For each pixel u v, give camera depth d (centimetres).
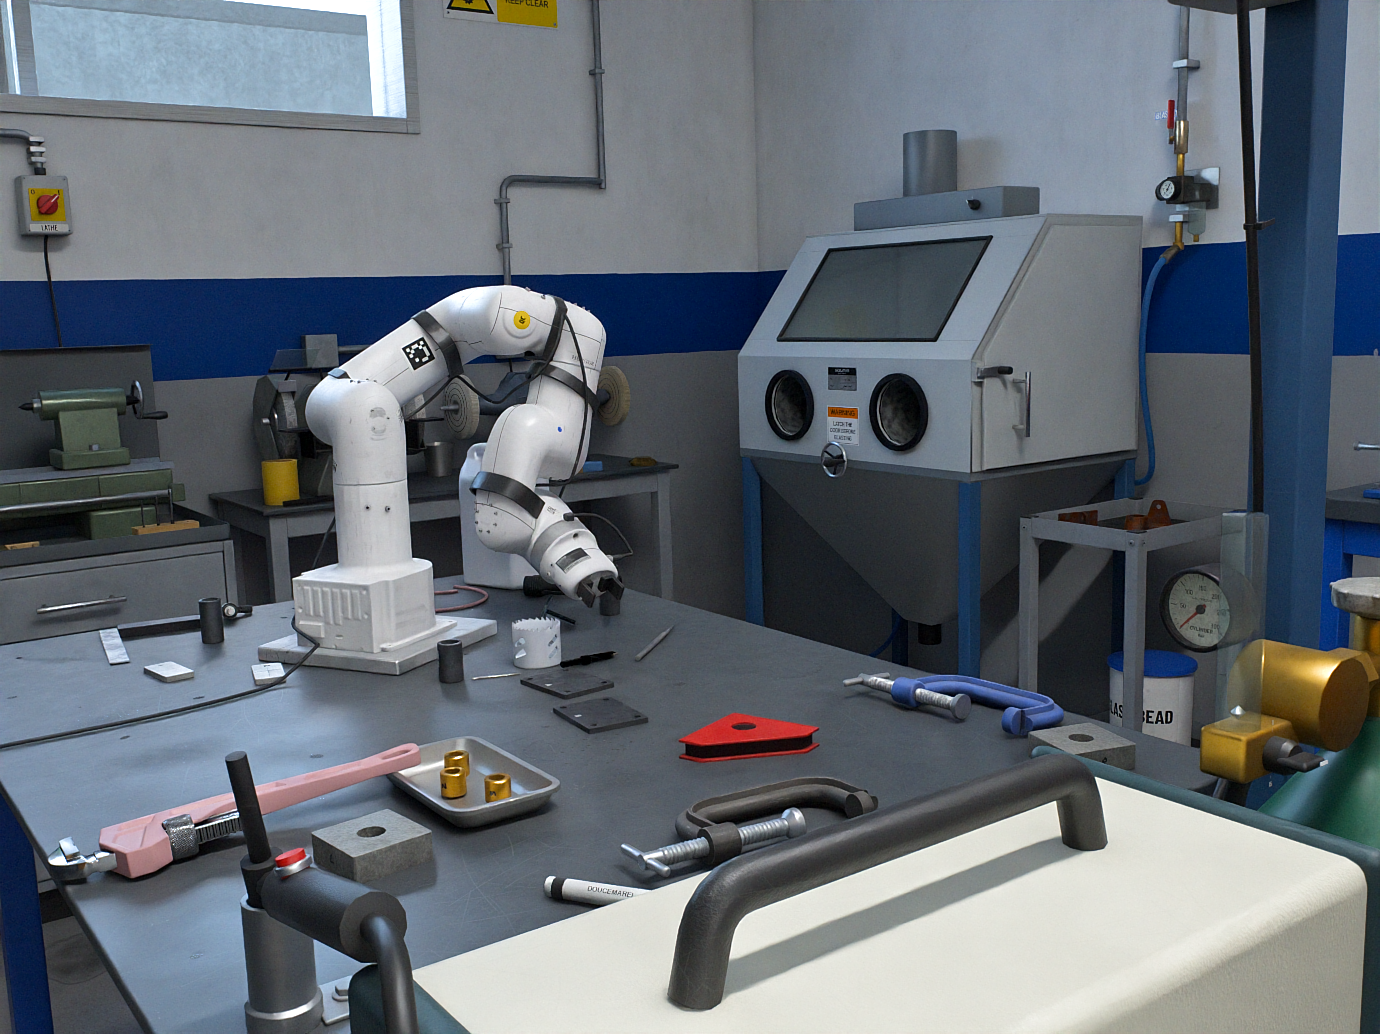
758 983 53.0
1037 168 334.6
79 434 287.6
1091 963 53.8
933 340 290.9
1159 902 59.0
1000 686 120.2
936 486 293.5
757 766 107.0
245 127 330.7
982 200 306.5
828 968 54.1
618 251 397.9
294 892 59.8
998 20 339.2
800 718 119.1
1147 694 287.9
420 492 324.0
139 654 149.4
